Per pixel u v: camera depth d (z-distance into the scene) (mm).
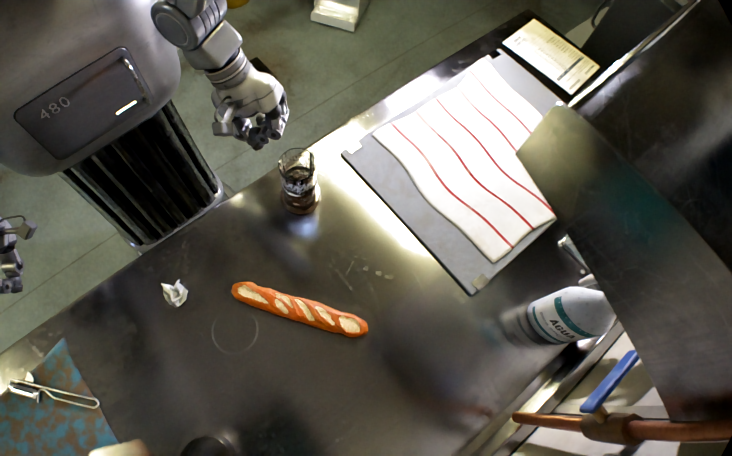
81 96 545
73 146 602
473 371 659
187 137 871
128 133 744
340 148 824
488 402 639
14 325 1590
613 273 286
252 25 2215
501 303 701
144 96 596
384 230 755
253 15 2246
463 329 685
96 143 636
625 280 279
